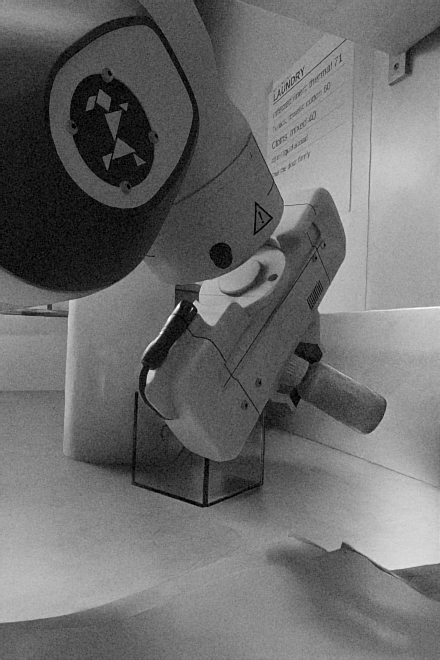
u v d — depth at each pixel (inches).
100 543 10.82
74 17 5.23
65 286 5.79
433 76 17.63
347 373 20.69
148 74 6.02
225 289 11.61
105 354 17.56
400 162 19.01
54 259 5.40
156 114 6.10
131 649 6.25
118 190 5.58
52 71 4.81
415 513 13.52
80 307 18.02
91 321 17.73
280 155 27.95
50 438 21.42
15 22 4.90
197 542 11.06
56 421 25.60
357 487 15.77
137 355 17.83
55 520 12.06
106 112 5.44
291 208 12.31
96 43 5.31
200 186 8.51
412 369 17.28
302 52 26.26
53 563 9.80
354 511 13.50
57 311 38.97
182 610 7.21
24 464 17.05
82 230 5.38
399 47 18.15
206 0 41.31
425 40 18.06
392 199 19.34
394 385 18.08
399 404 17.80
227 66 36.25
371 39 17.73
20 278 5.44
